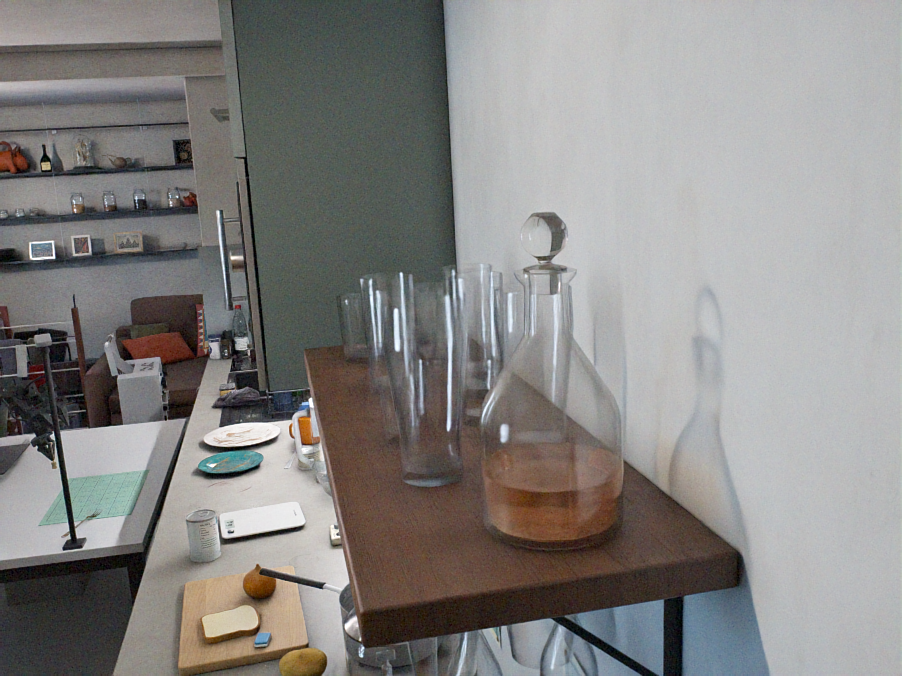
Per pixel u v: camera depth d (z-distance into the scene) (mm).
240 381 4037
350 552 625
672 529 634
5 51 3880
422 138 1382
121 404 4536
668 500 687
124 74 4043
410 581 576
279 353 1400
